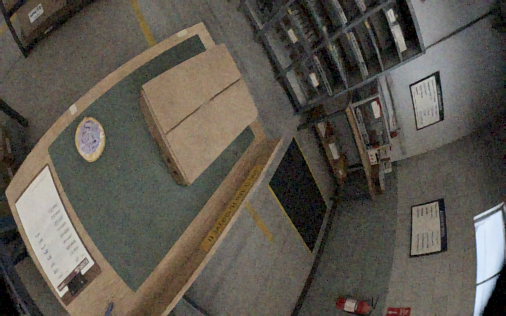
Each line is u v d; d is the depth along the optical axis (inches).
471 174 27.96
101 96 15.43
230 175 24.97
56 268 6.20
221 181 23.71
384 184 76.46
